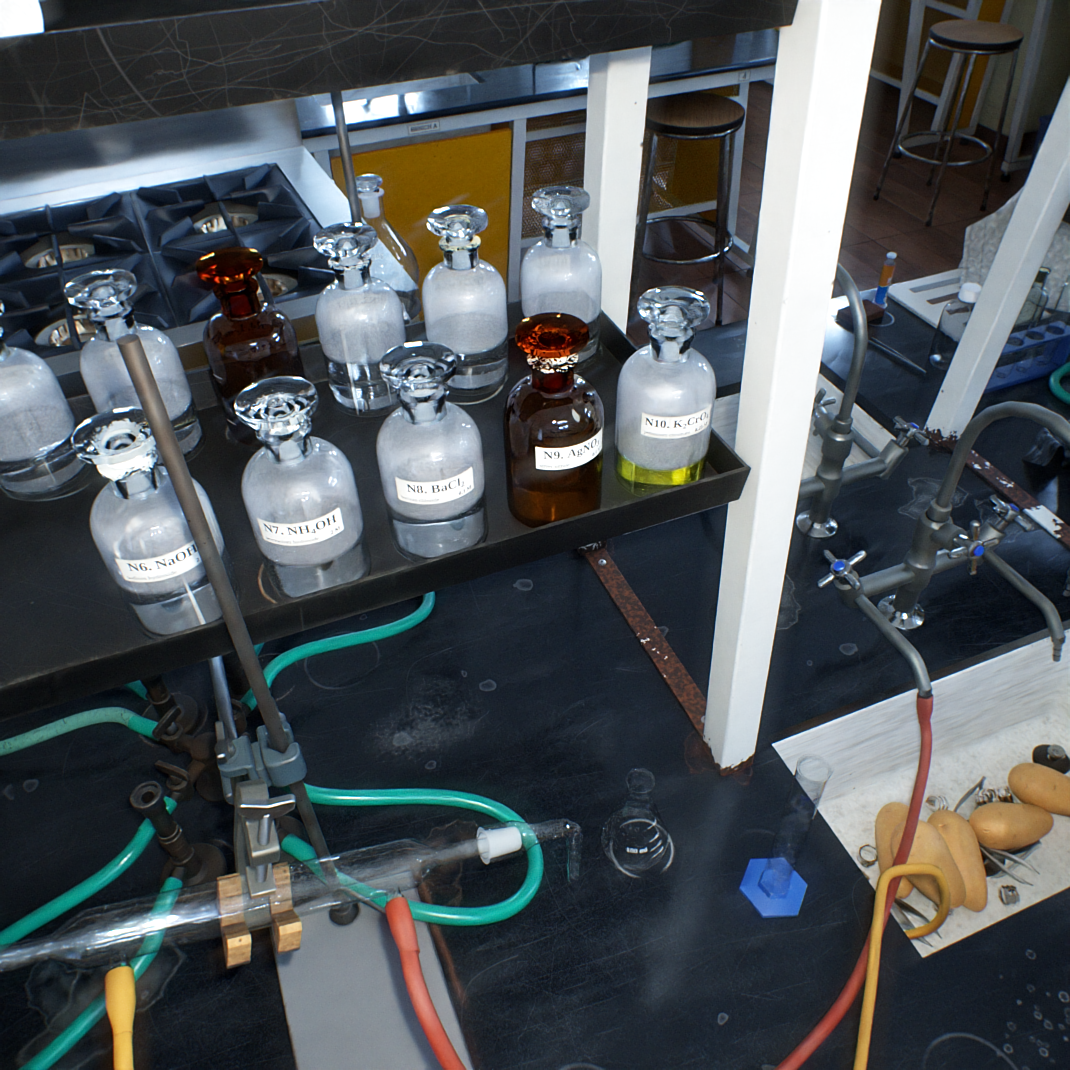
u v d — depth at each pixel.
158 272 1.654
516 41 0.452
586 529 0.661
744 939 0.796
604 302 0.885
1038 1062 0.721
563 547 0.669
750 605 0.766
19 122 0.396
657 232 3.679
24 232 1.816
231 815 0.896
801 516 1.190
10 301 1.580
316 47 0.419
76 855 0.868
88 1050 0.742
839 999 0.749
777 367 0.620
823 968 0.777
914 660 0.919
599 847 0.863
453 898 0.829
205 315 1.522
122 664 0.574
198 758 0.871
